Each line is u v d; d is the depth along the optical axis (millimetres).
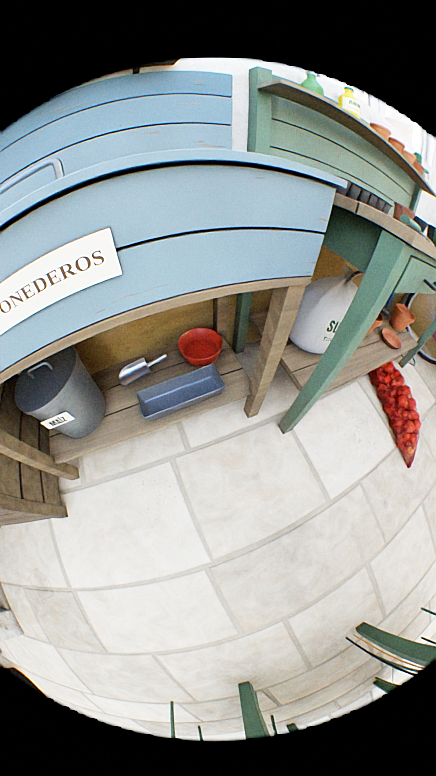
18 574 455
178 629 459
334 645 337
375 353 813
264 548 646
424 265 224
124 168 106
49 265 164
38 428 728
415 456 782
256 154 123
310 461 819
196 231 226
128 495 746
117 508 715
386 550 566
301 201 202
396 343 855
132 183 132
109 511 706
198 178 151
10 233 100
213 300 802
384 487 726
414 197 361
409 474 739
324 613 461
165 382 729
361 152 235
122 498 738
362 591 483
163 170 130
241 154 122
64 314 233
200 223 207
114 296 252
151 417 679
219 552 643
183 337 845
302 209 215
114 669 261
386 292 265
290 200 199
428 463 750
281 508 724
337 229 309
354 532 641
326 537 648
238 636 443
